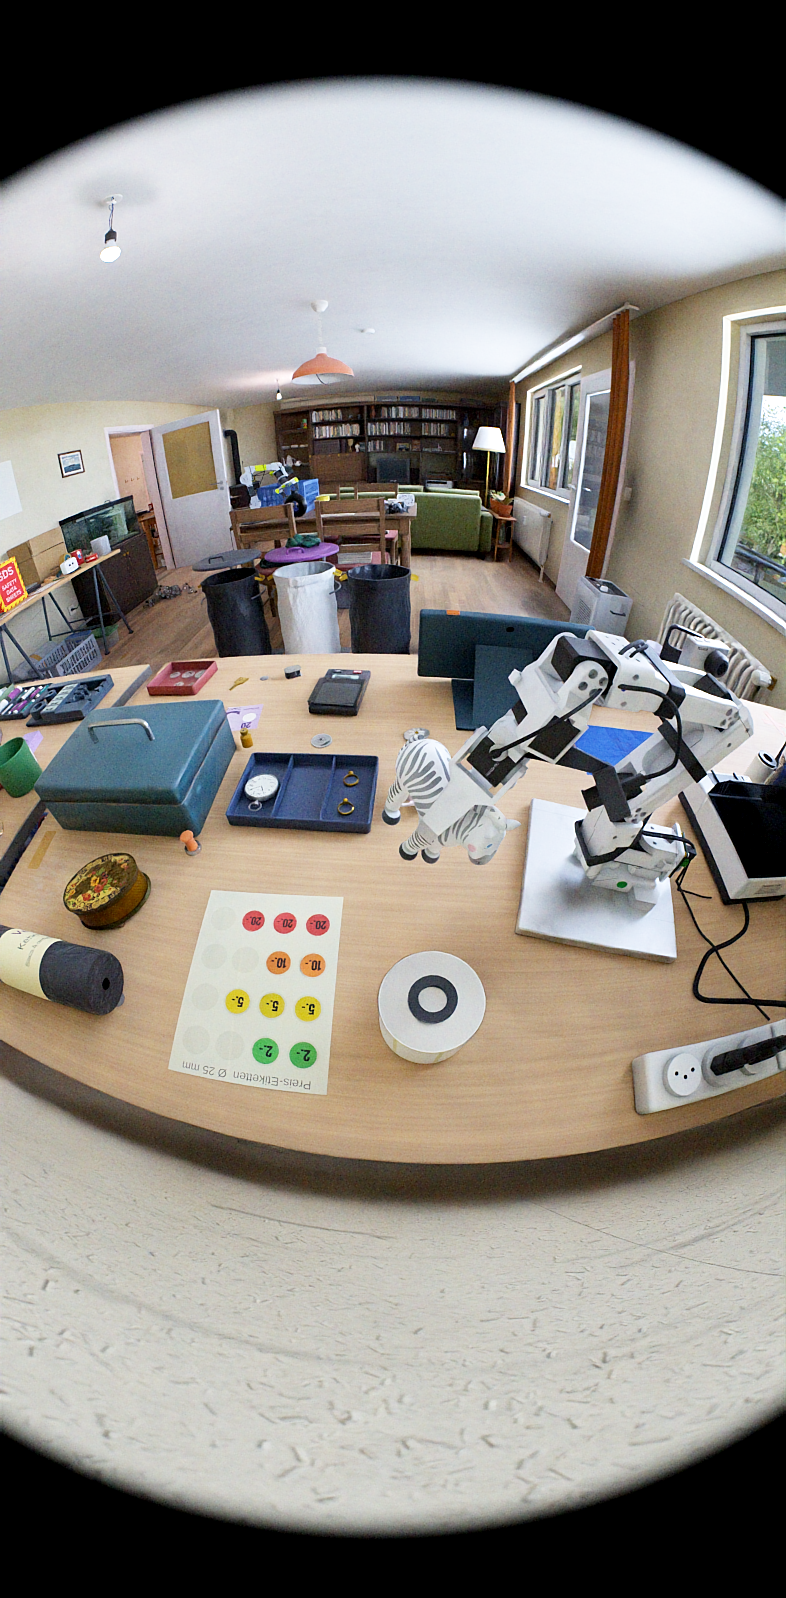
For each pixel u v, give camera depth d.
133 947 0.384
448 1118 0.277
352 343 2.184
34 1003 0.325
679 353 0.791
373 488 2.937
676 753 0.226
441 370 3.124
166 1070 0.299
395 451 5.019
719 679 1.204
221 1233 0.134
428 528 3.787
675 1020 0.309
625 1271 0.079
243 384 3.213
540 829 0.466
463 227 0.472
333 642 2.121
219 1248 0.114
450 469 5.480
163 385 2.433
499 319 1.462
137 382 2.075
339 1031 0.334
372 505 1.899
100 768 0.449
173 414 3.377
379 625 1.903
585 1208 0.198
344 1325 0.064
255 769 0.565
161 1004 0.344
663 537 1.539
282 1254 0.124
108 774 0.440
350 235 0.568
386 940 0.395
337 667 0.762
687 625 1.358
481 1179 0.399
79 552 2.272
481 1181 0.384
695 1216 0.112
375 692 0.696
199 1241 0.115
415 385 4.056
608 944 0.362
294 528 2.006
